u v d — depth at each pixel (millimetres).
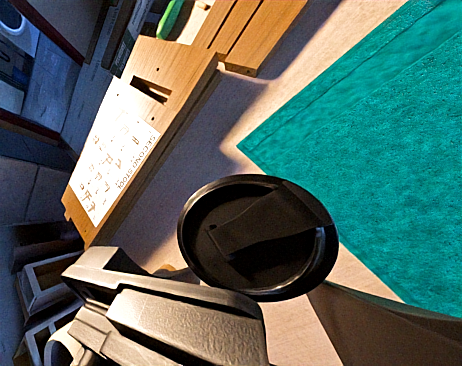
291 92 241
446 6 164
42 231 2707
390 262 190
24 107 3472
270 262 82
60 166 1740
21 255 1810
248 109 275
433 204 172
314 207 62
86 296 54
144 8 1366
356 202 204
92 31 1880
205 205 106
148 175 377
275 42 235
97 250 59
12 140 1579
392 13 184
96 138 410
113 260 52
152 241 411
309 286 76
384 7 189
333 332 73
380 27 189
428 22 170
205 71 267
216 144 308
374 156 194
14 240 2298
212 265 100
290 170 242
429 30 170
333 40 214
